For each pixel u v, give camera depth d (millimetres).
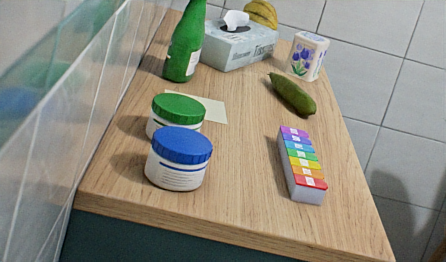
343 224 833
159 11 1299
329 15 1745
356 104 1809
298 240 768
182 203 766
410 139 1846
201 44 1153
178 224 750
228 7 1717
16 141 371
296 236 772
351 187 944
